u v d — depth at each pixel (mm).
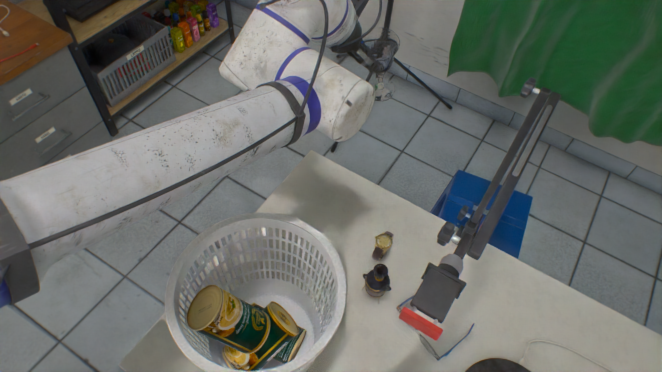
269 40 732
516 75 1902
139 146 489
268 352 877
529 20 1724
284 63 712
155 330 1021
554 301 1117
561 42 1793
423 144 2377
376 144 2358
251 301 1067
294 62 709
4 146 1559
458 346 1040
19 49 1501
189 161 516
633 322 1098
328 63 711
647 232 2146
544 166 2340
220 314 779
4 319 1746
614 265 2035
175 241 1974
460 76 2445
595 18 1652
